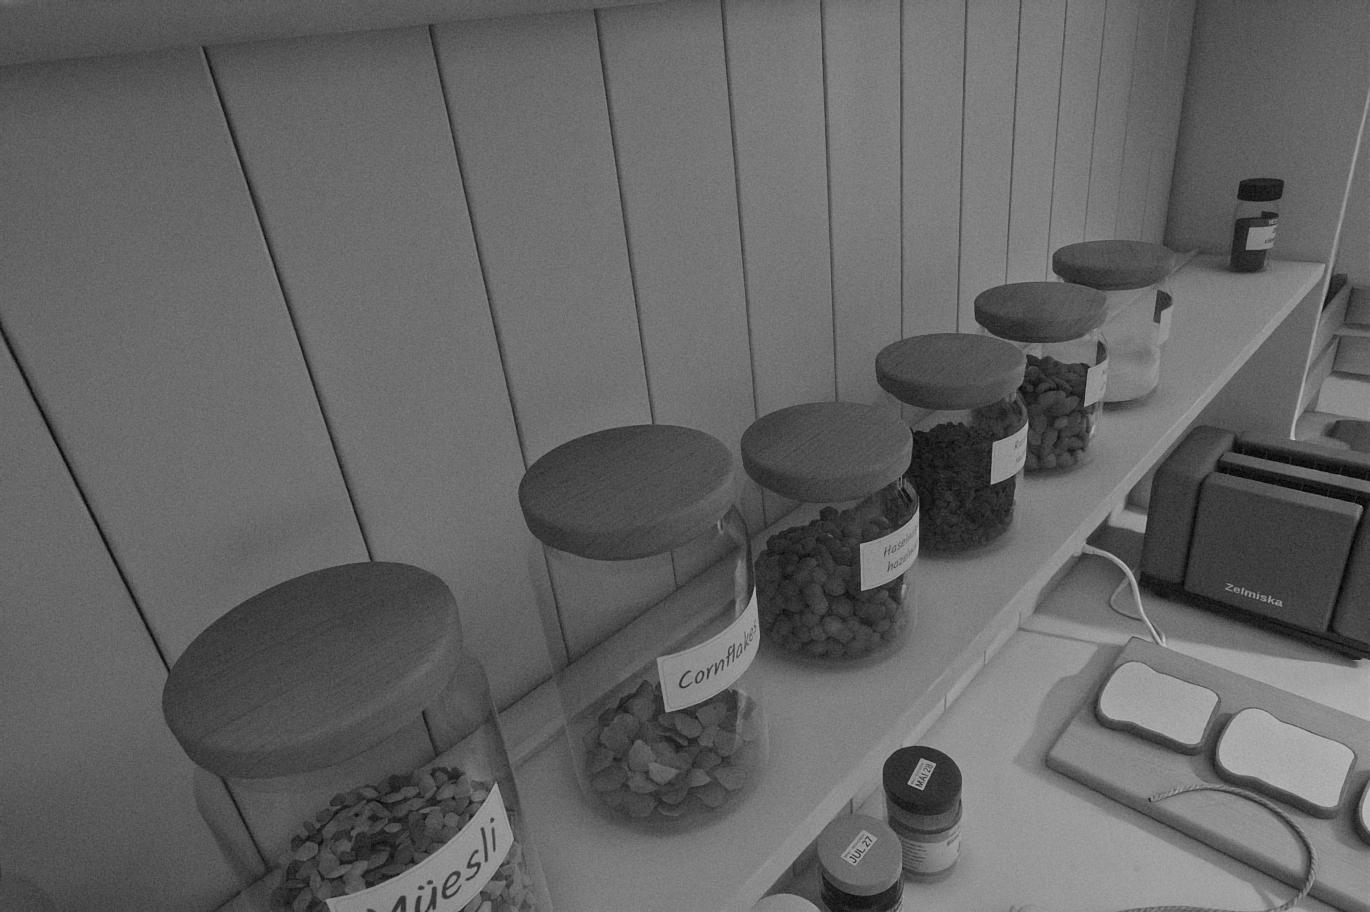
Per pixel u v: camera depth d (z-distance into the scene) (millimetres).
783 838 384
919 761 777
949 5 633
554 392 454
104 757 335
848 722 443
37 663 311
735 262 532
